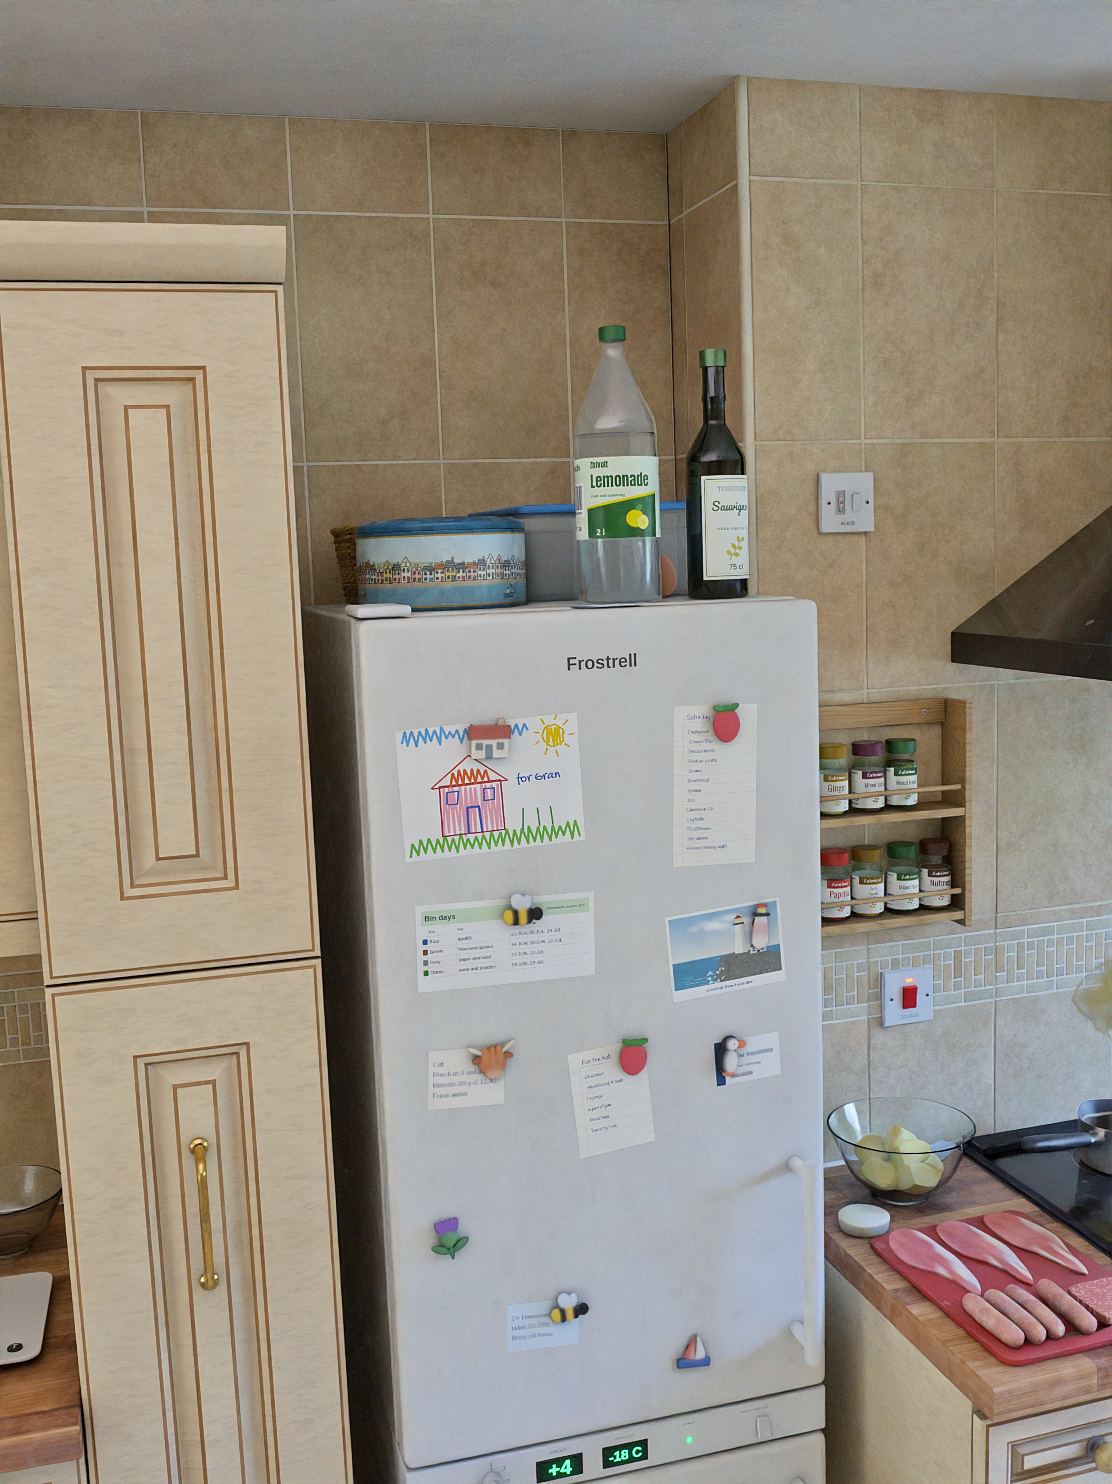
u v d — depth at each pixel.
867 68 1.961
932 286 2.092
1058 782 2.247
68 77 1.878
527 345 2.218
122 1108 1.598
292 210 2.100
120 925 1.575
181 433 1.544
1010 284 2.126
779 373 2.040
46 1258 1.990
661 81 1.990
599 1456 1.789
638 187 2.239
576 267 2.226
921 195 2.071
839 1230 1.995
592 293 2.238
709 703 1.710
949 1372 1.694
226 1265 1.652
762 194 2.003
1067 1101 2.319
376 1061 1.711
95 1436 1.631
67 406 1.501
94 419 1.513
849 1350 1.946
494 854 1.657
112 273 1.492
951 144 2.075
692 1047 1.754
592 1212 1.742
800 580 2.085
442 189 2.155
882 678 2.139
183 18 1.691
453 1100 1.676
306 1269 1.679
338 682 1.776
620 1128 1.739
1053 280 2.146
